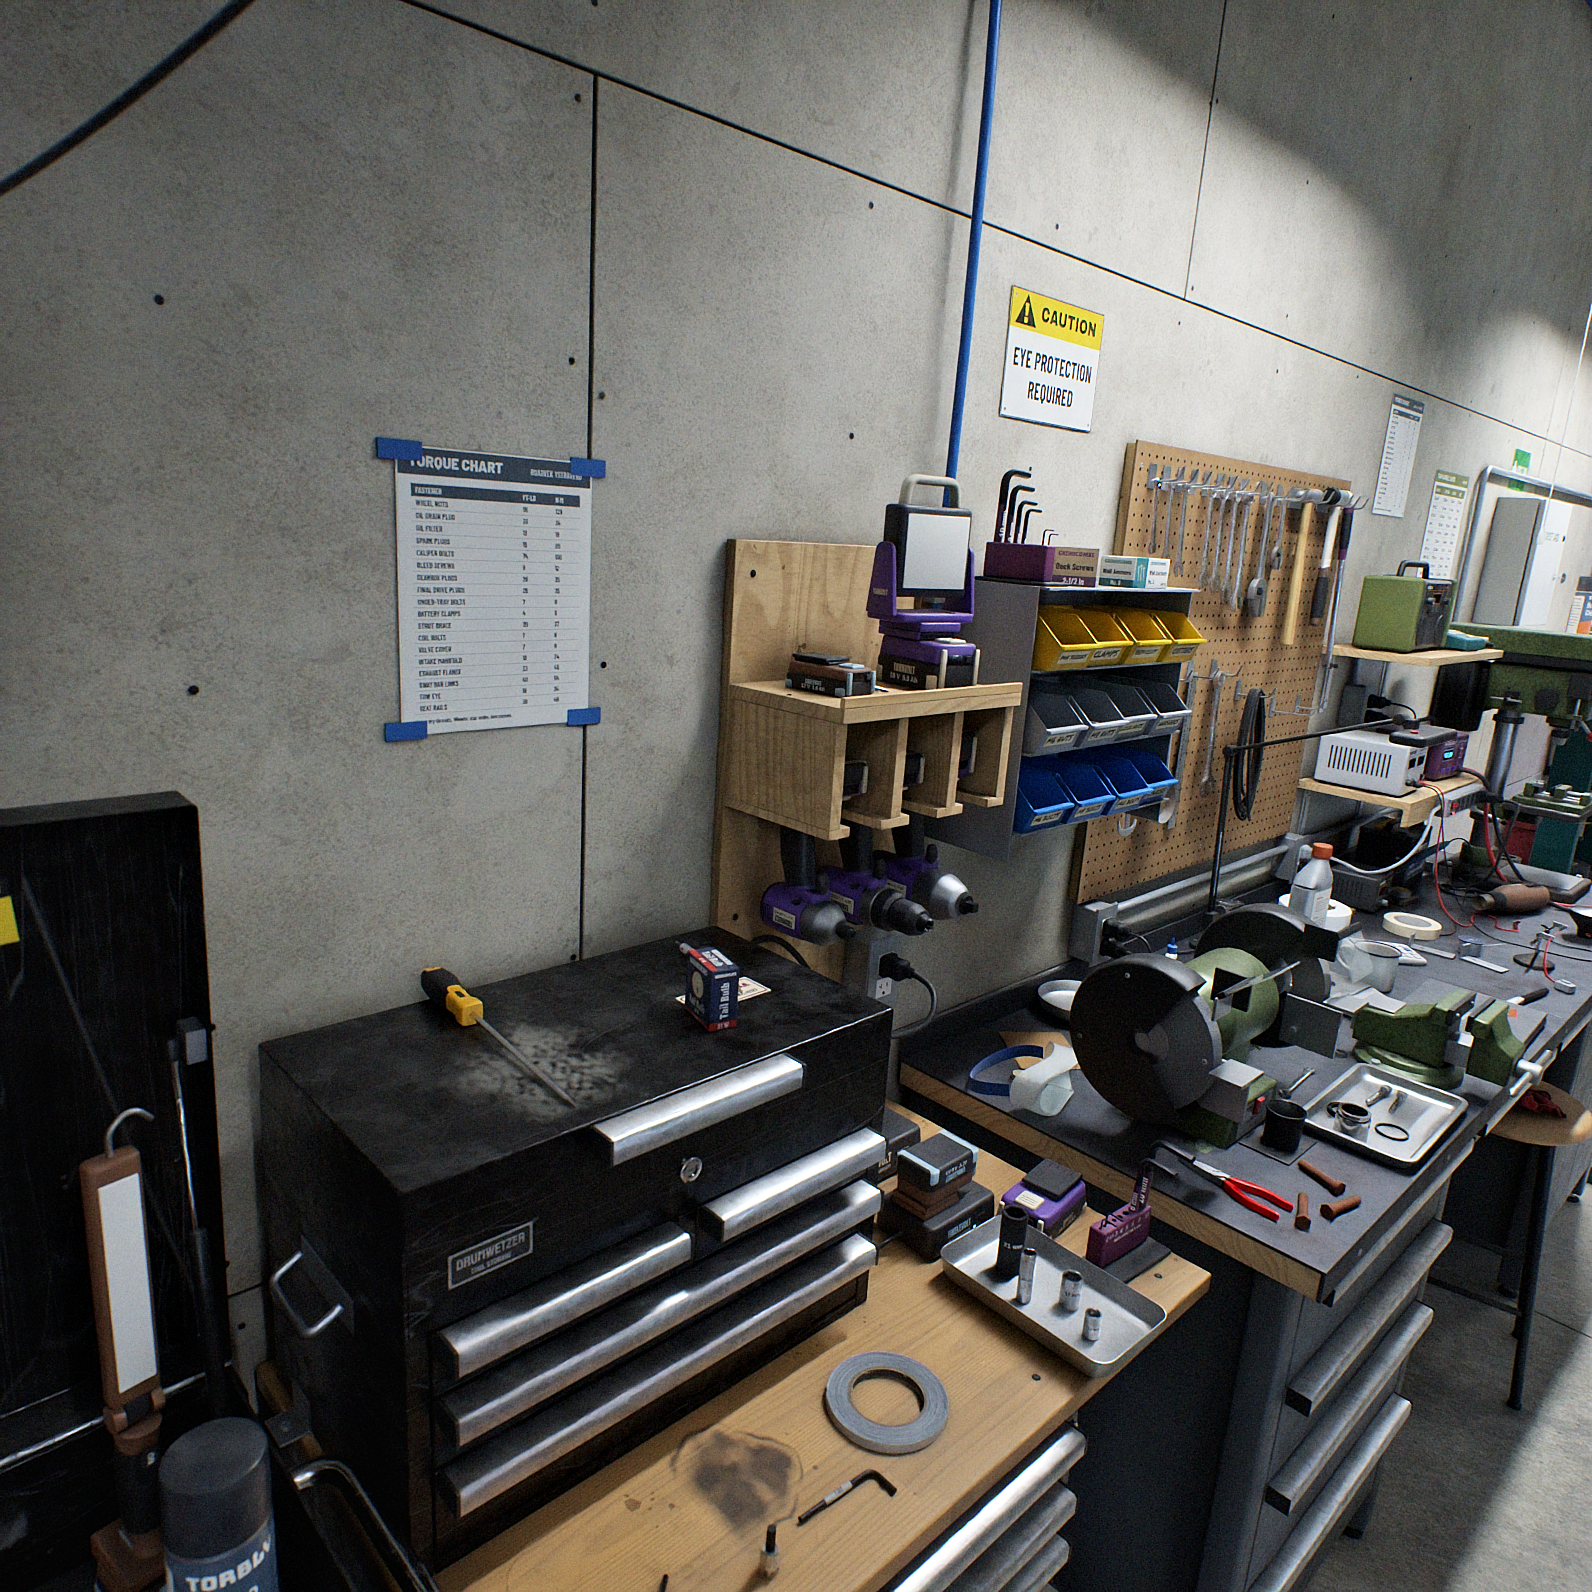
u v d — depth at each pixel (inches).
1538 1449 90.01
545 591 46.69
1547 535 132.50
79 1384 35.78
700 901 56.90
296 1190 39.67
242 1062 42.21
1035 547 60.52
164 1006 34.64
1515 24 105.08
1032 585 60.73
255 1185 43.65
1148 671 74.76
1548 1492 85.86
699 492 51.19
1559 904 113.20
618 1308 39.79
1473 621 136.09
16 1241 33.15
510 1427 37.72
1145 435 76.26
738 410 51.71
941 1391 45.50
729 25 46.93
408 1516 35.45
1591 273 138.99
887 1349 48.20
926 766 56.57
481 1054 41.14
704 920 57.39
